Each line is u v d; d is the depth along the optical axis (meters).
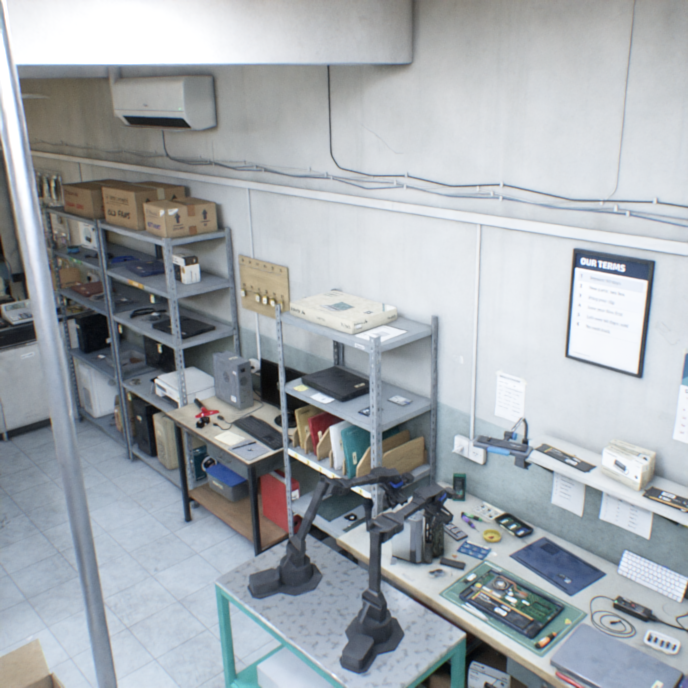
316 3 2.752
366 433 3.598
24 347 5.741
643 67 2.437
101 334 5.886
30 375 5.824
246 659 3.568
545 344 2.997
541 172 2.819
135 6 2.294
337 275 3.883
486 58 2.880
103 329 5.889
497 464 3.355
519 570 2.964
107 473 5.311
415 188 3.312
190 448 4.710
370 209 3.574
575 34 2.585
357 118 3.491
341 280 3.868
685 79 2.347
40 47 2.133
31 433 5.953
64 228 6.583
